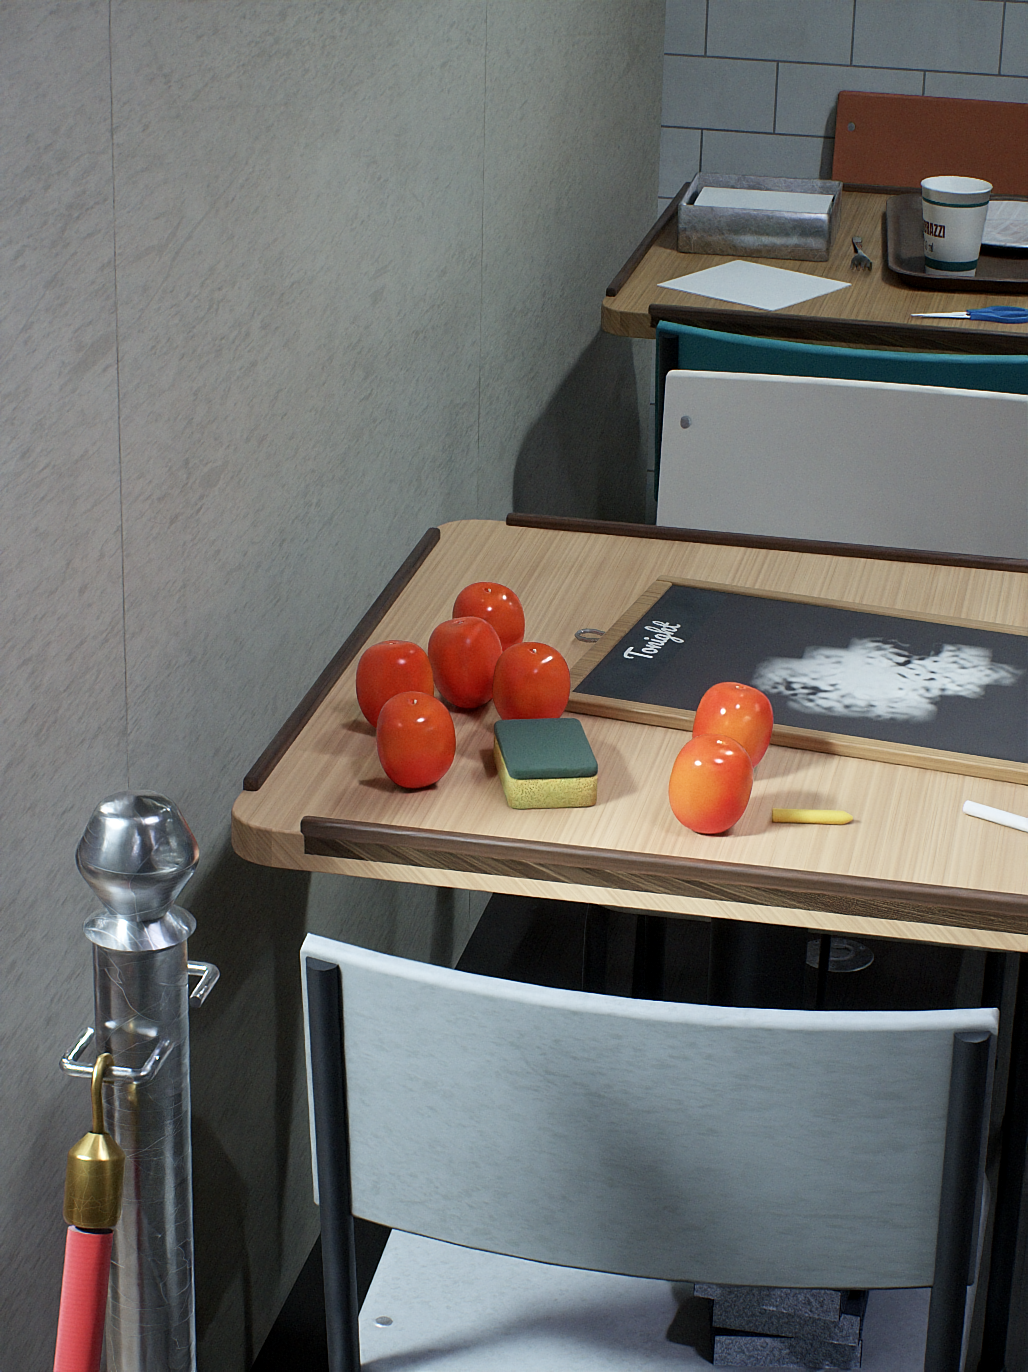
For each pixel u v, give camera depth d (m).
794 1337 2.060
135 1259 1.676
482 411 3.441
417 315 3.083
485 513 3.513
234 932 2.641
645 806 2.236
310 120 2.620
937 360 3.121
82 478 2.137
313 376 2.714
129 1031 1.624
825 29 4.381
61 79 2.015
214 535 2.465
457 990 1.837
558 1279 2.162
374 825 2.170
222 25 2.348
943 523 3.036
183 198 2.297
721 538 2.766
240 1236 2.761
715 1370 2.063
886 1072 1.815
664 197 4.520
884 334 3.448
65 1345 1.586
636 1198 1.883
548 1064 1.844
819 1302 2.034
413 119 2.983
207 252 2.370
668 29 4.428
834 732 2.347
